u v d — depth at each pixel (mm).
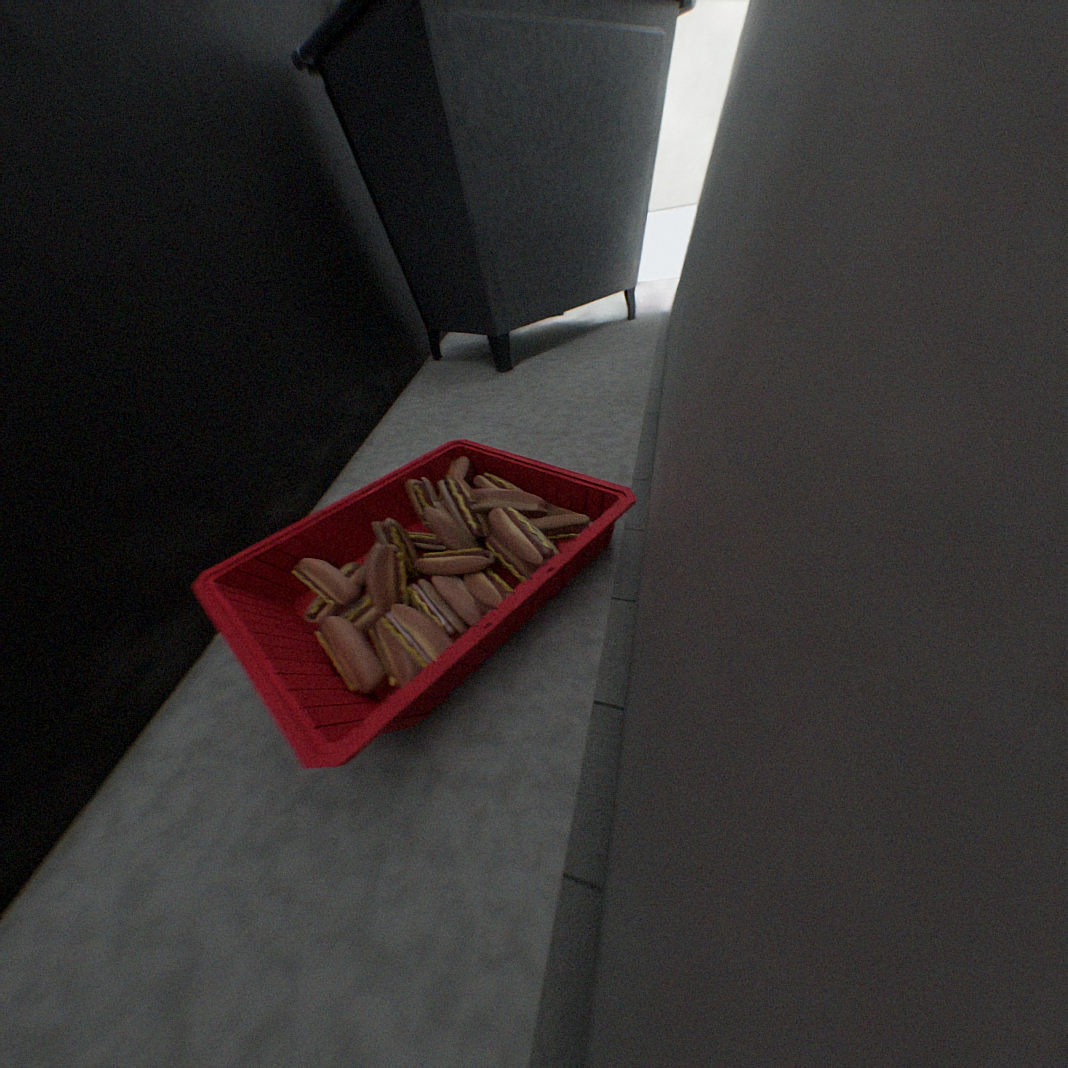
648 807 200
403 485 583
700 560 203
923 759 54
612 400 947
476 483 606
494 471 617
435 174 806
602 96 844
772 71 311
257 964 277
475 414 1007
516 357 1350
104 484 414
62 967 291
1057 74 56
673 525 316
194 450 518
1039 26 61
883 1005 52
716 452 220
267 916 297
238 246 617
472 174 782
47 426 371
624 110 900
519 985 252
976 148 69
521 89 734
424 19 590
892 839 56
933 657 56
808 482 104
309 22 860
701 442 272
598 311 1710
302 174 796
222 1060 246
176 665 475
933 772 52
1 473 338
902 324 79
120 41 461
